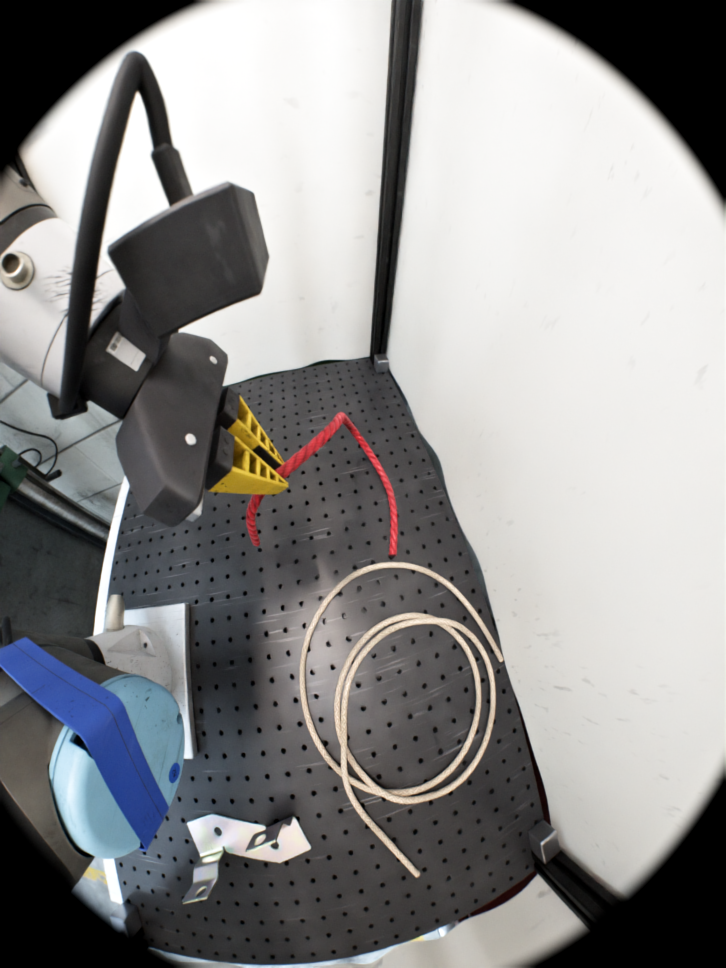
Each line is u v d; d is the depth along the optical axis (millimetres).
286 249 289
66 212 113
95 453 556
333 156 199
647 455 81
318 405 420
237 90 106
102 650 139
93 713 53
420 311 307
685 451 58
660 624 69
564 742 131
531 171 88
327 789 166
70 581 641
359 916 90
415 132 164
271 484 166
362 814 150
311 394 435
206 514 312
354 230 289
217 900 85
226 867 108
